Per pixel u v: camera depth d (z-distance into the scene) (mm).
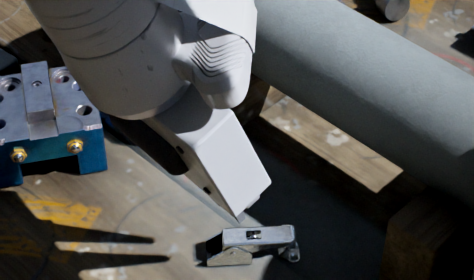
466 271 770
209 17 560
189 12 554
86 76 563
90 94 581
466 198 696
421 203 720
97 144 836
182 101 596
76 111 837
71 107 841
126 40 542
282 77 785
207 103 563
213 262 777
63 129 821
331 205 828
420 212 713
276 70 786
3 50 960
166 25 560
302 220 816
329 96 754
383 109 723
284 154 875
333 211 823
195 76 558
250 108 895
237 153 600
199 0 563
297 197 835
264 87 894
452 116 694
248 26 575
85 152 839
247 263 780
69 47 544
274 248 795
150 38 552
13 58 950
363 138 752
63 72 879
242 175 614
